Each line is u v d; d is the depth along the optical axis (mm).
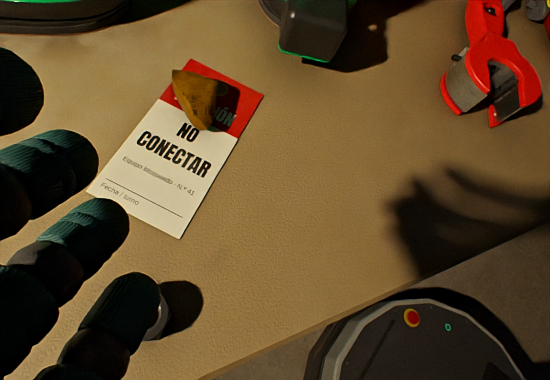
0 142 232
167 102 271
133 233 225
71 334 194
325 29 257
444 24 390
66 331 195
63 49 273
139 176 240
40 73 260
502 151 324
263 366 1012
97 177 234
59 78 262
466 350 898
